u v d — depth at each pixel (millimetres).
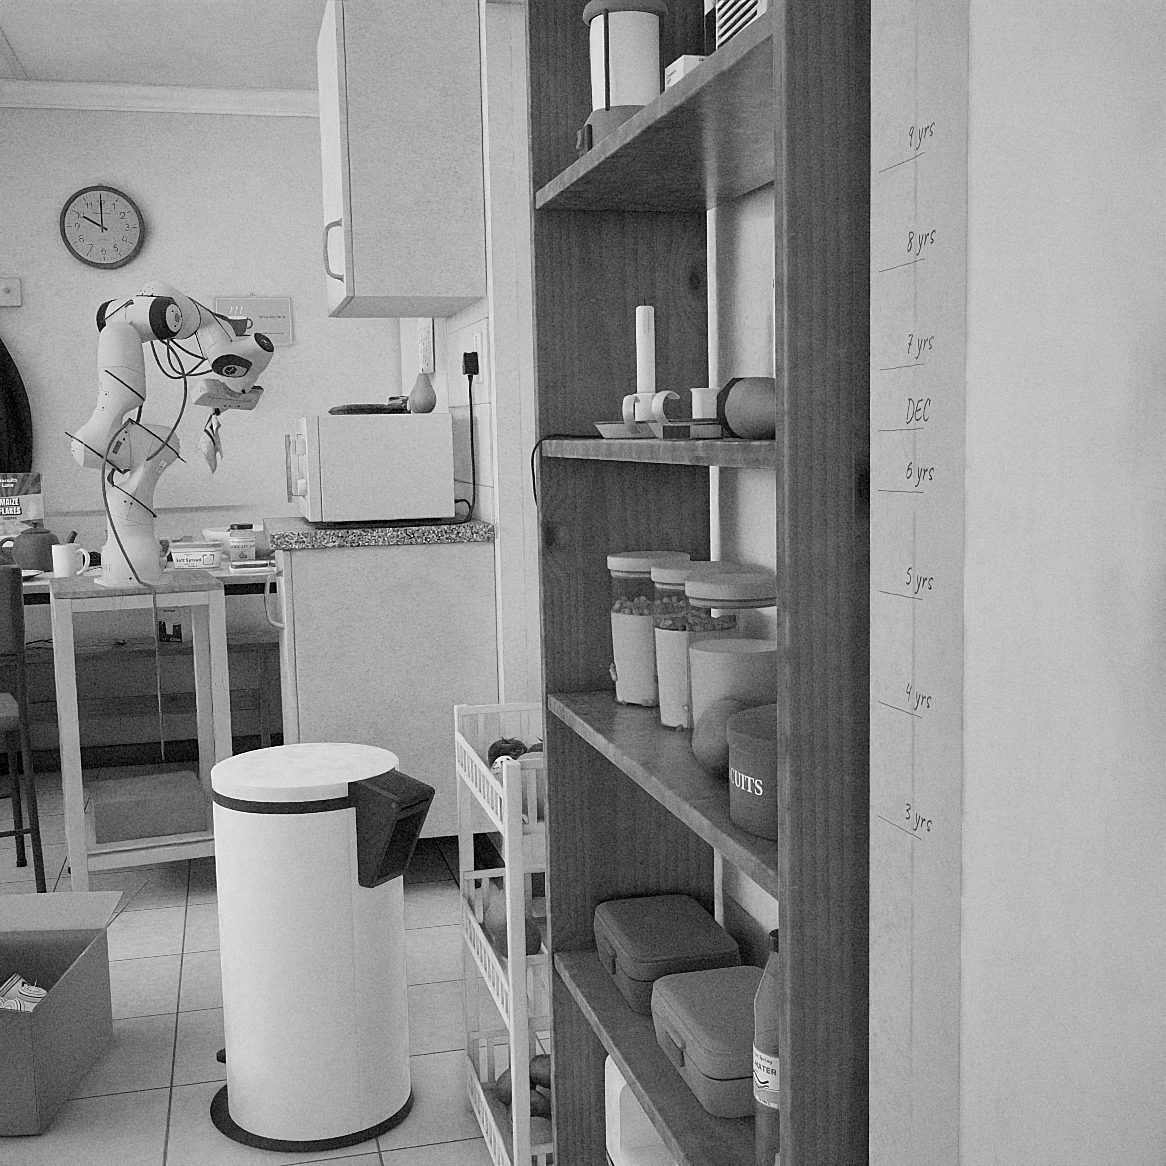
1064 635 774
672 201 1675
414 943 3135
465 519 3408
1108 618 780
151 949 3133
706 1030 1398
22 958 2658
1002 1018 790
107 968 2653
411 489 3450
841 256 969
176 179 4757
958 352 750
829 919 1019
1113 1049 810
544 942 2257
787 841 1006
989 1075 792
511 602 3346
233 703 4811
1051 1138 806
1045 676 774
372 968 2253
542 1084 2270
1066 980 798
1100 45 743
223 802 2222
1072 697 780
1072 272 753
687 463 1196
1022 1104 799
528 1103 1929
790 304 963
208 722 3779
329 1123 2235
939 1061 810
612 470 1772
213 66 4445
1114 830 795
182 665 4927
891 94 810
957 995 785
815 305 968
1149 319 767
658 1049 1527
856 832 1017
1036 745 777
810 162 956
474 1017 2335
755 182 1557
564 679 1784
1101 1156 816
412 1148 2236
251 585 3977
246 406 4107
